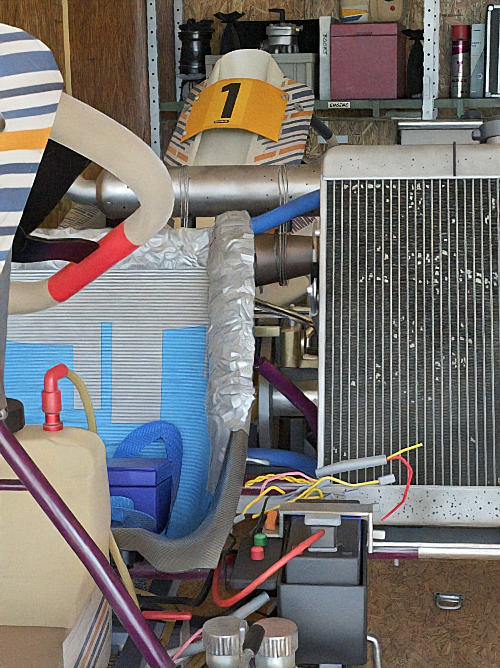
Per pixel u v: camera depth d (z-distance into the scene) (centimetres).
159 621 112.5
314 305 135.0
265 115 246.9
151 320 146.3
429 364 128.7
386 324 130.1
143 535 112.1
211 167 173.5
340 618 103.1
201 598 109.8
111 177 173.5
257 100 249.1
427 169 132.2
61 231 146.7
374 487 126.0
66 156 95.1
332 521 103.9
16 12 319.5
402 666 233.0
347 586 102.5
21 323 147.8
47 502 92.9
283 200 171.1
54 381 103.0
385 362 128.9
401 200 132.8
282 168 172.0
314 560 103.0
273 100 251.5
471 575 275.3
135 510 119.9
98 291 146.8
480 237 130.5
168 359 146.1
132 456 143.7
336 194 133.2
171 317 146.0
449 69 456.3
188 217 175.2
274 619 94.5
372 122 466.3
